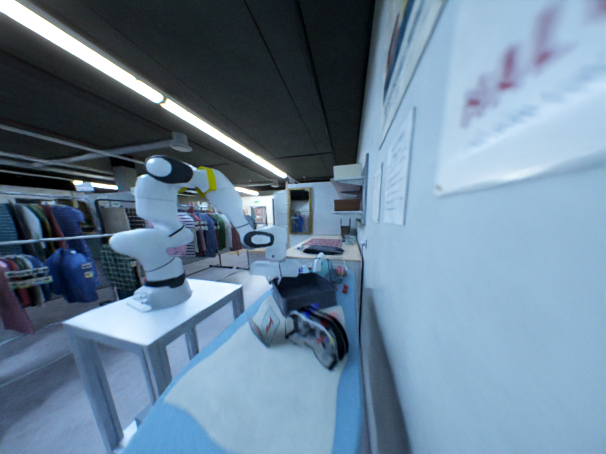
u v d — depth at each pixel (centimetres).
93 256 385.8
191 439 23.7
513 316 11.4
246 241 59.5
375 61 91.3
